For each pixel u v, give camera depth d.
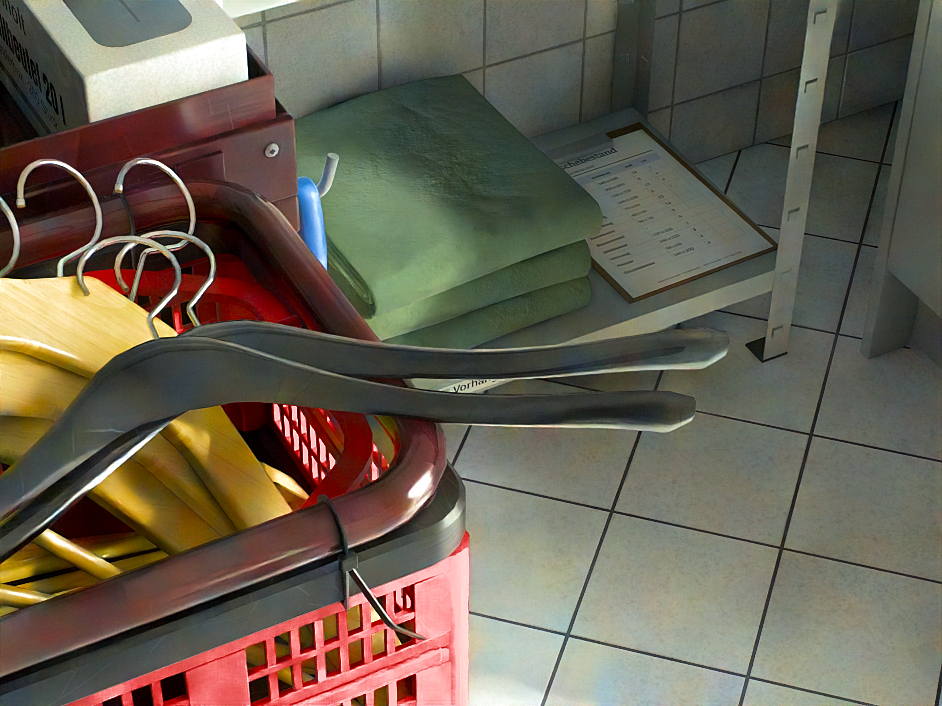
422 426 0.942
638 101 2.741
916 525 2.359
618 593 2.273
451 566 0.955
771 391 2.538
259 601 0.898
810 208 2.836
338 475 0.967
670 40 2.743
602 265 2.482
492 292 2.304
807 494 2.397
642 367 0.969
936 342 2.550
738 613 2.251
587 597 2.268
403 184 2.333
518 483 2.408
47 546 0.904
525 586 2.280
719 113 2.874
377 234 2.262
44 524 0.885
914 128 2.343
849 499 2.391
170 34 1.099
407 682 1.070
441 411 0.940
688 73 2.797
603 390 2.538
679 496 2.393
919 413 2.509
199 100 1.097
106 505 0.978
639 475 2.420
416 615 0.964
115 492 0.978
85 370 0.958
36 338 0.938
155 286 1.077
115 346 0.973
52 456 0.892
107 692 0.891
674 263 2.486
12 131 1.203
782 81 2.898
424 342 2.307
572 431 2.478
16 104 1.225
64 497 0.895
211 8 1.121
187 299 1.078
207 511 1.001
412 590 0.954
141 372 0.933
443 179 2.338
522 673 2.182
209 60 1.099
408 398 0.942
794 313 2.657
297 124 2.430
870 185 2.880
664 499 2.389
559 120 2.732
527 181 2.334
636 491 2.399
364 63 2.514
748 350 2.598
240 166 1.128
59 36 1.097
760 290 2.495
